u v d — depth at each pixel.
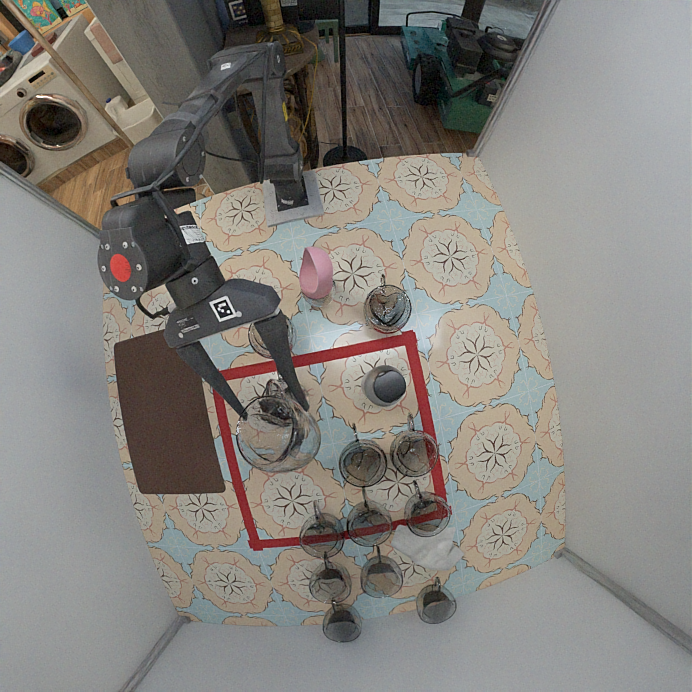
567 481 0.612
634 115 0.246
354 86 1.884
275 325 0.296
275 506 0.633
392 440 0.654
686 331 0.266
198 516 0.627
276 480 0.643
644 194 0.289
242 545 0.616
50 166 1.613
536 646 0.327
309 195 0.727
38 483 0.355
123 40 0.489
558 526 0.604
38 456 0.379
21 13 0.286
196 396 0.670
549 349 0.669
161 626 0.484
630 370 0.398
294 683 0.364
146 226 0.198
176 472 0.642
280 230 0.727
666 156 0.225
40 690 0.151
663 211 0.264
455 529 0.614
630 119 0.256
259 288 0.289
